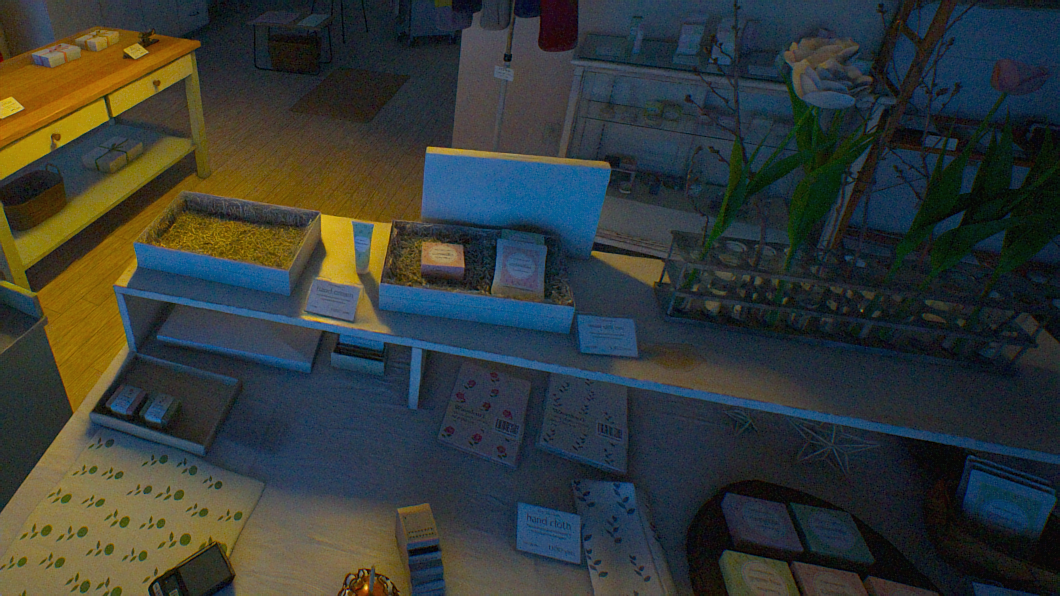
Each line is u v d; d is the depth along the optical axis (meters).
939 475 1.058
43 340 1.434
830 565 0.926
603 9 2.800
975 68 2.312
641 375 1.041
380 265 1.317
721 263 1.074
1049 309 0.955
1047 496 0.920
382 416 1.212
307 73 4.834
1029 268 2.446
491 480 1.089
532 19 2.962
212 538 1.012
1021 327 1.014
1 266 2.383
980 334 1.003
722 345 1.094
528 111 3.182
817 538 0.931
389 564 0.971
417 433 1.177
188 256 1.272
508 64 2.763
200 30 5.865
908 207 2.614
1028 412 0.957
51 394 1.493
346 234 1.419
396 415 1.213
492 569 0.961
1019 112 2.313
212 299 1.238
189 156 3.701
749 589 0.873
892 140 2.238
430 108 4.216
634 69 2.451
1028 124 2.234
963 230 0.938
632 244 2.654
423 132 3.898
